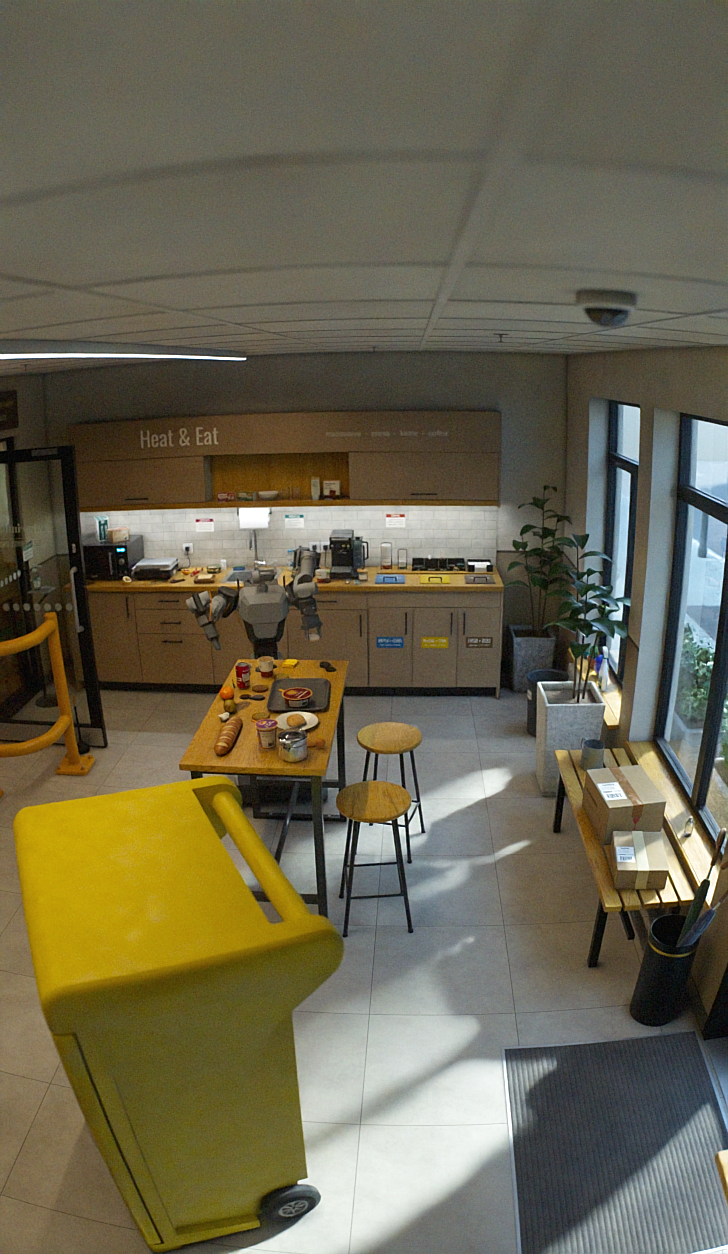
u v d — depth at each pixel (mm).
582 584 4122
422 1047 2721
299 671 4050
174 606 5935
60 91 309
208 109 372
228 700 3543
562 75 312
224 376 5975
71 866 1798
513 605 6381
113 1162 1542
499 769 4937
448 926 3466
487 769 4944
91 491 6046
